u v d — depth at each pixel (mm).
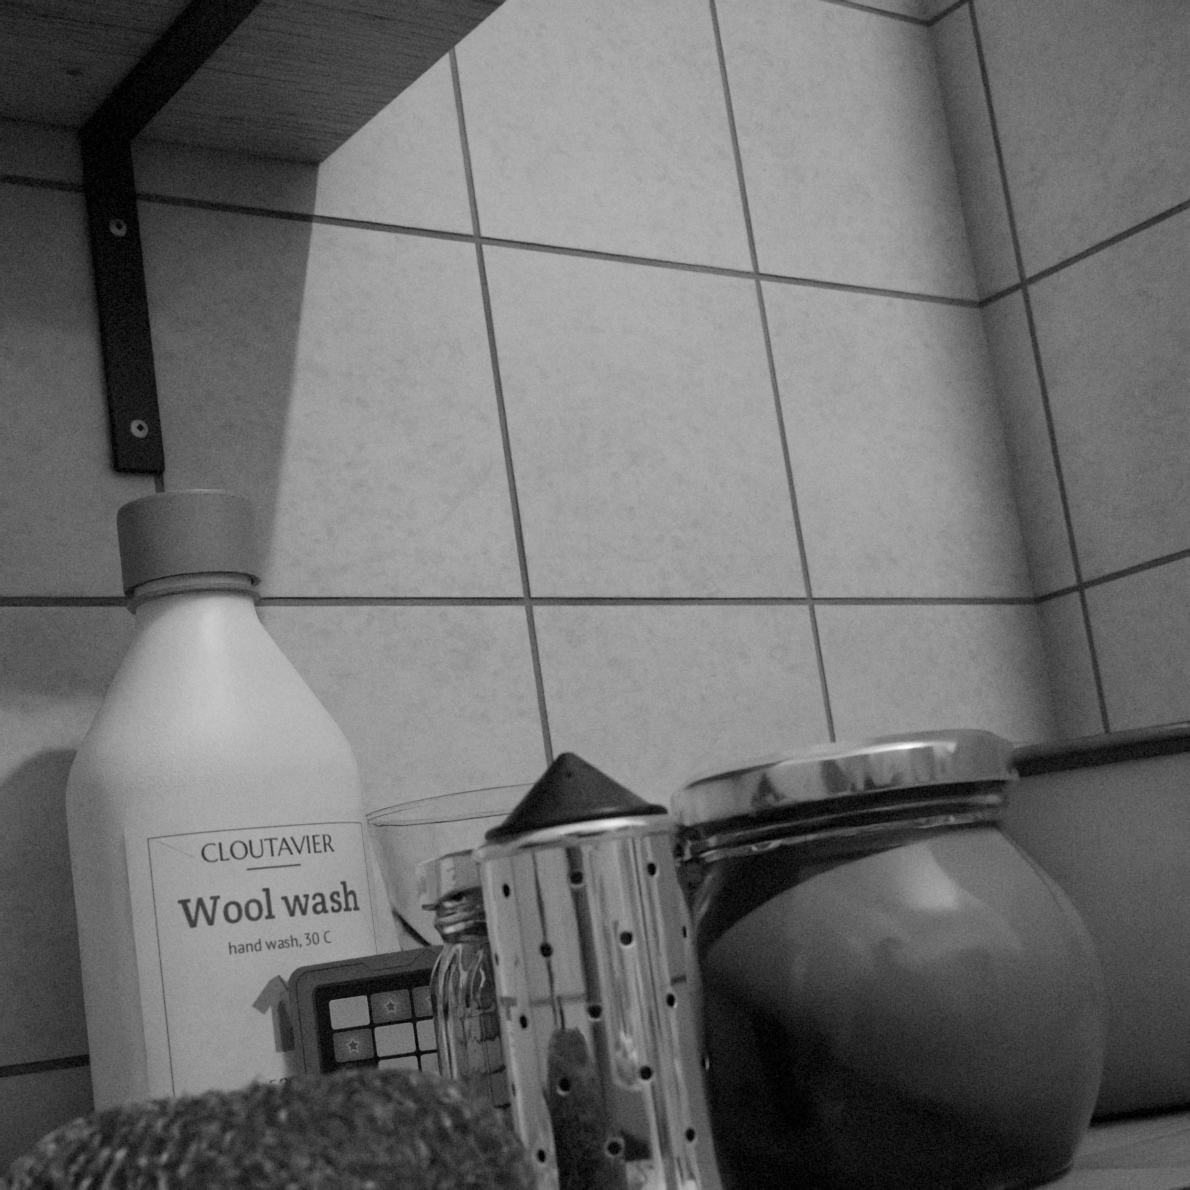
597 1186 330
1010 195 971
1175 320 893
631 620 811
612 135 866
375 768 725
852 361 924
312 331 751
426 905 478
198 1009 553
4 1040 624
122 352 697
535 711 773
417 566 755
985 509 956
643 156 874
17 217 690
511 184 825
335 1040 555
